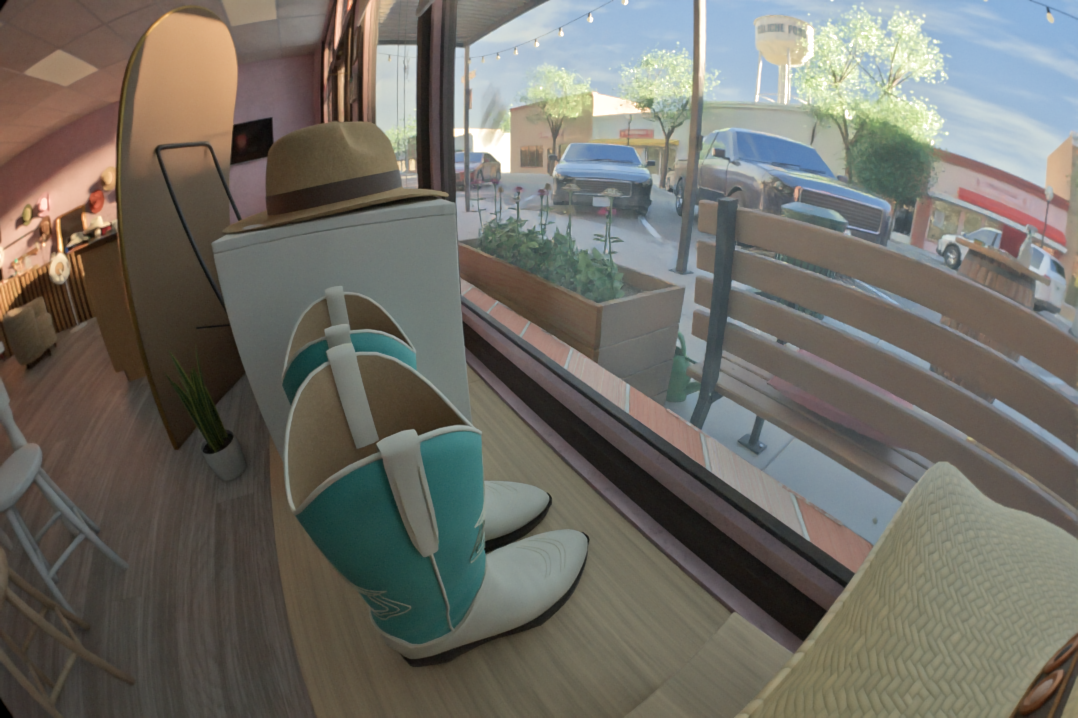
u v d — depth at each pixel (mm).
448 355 525
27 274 1536
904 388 479
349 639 326
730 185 4483
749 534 400
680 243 3297
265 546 831
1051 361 228
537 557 395
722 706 160
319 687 264
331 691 264
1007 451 313
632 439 564
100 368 1553
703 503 456
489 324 948
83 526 465
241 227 410
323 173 401
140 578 577
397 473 159
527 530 488
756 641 198
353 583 204
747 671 179
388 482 161
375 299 445
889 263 442
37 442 786
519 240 1371
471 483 215
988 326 321
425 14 746
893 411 506
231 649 533
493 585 312
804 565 348
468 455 203
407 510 172
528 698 292
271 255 362
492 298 1305
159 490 889
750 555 400
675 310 1153
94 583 462
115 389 1371
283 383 275
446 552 214
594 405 641
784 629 338
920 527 68
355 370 233
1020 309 266
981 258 1246
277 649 580
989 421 342
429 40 792
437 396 258
